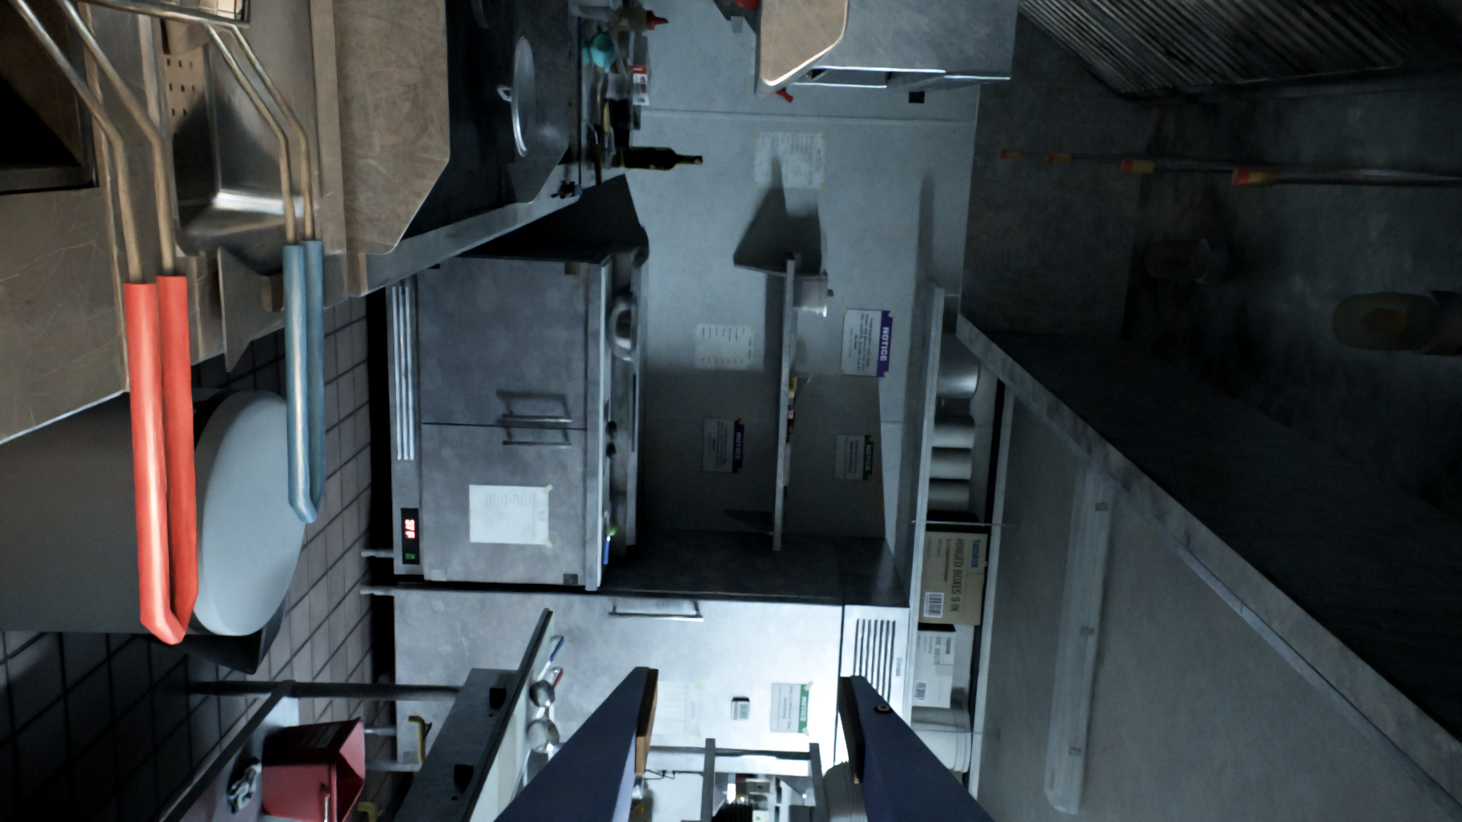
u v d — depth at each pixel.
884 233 4.554
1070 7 2.723
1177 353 2.843
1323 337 2.159
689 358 4.681
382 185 1.288
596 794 0.183
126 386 0.847
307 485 0.723
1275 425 2.294
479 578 4.165
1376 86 1.958
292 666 3.649
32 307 0.733
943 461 4.630
